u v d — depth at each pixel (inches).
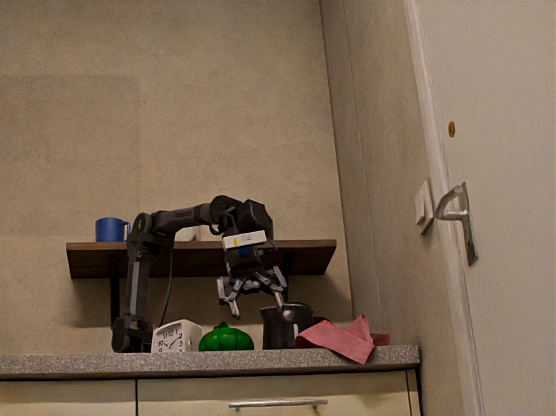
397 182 88.27
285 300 96.34
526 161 58.74
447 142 73.91
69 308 102.68
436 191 74.70
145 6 120.73
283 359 78.89
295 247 100.78
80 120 112.55
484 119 65.89
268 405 77.00
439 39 75.43
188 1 121.93
